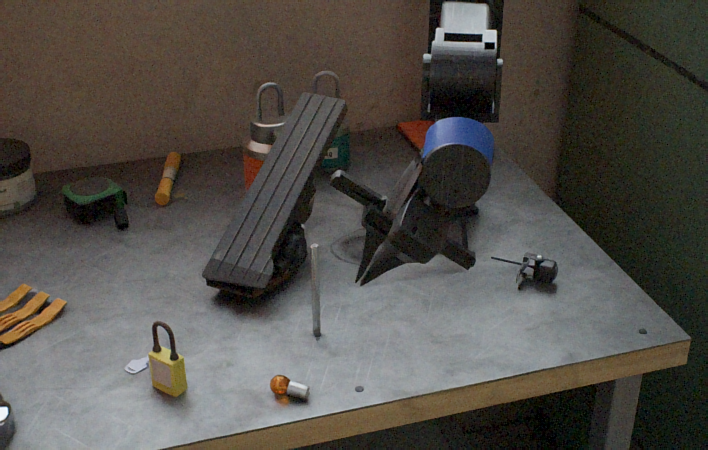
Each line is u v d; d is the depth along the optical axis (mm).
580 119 1801
